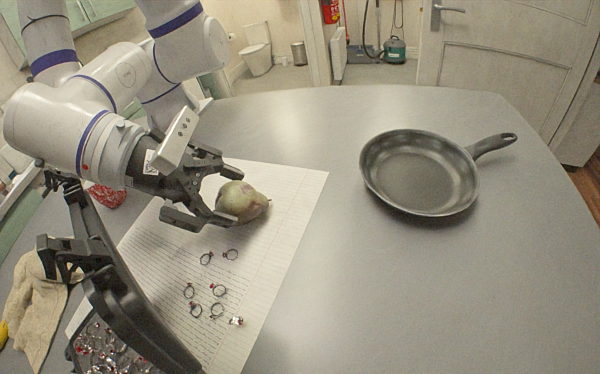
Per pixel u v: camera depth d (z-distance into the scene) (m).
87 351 0.169
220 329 0.248
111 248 0.116
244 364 0.216
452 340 0.188
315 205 0.356
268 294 0.272
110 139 0.201
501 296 0.200
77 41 1.030
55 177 0.130
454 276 0.236
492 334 0.176
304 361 0.211
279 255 0.308
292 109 0.583
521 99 0.815
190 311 0.265
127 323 0.077
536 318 0.164
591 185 0.910
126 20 1.377
